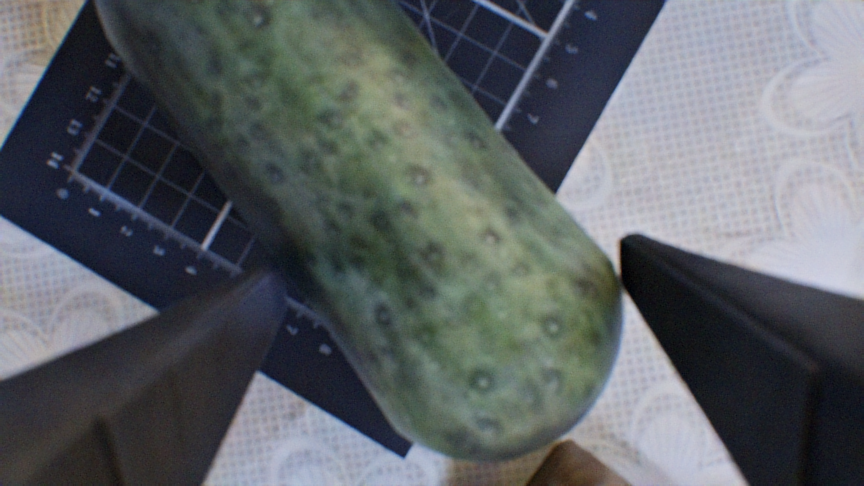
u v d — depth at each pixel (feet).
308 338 0.517
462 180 0.359
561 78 0.514
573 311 0.344
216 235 0.524
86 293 0.538
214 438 0.291
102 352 0.260
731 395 0.253
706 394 0.280
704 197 0.514
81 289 0.539
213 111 0.375
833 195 0.508
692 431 0.506
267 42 0.358
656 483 0.506
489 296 0.339
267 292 0.389
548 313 0.340
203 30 0.363
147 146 0.531
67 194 0.533
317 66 0.356
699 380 0.287
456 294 0.340
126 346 0.265
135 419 0.224
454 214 0.350
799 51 0.514
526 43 0.517
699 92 0.517
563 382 0.345
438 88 0.381
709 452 0.505
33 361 0.538
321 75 0.356
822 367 0.197
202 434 0.279
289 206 0.370
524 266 0.348
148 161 0.530
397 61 0.373
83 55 0.537
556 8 0.517
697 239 0.512
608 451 0.509
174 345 0.271
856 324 0.216
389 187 0.347
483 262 0.344
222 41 0.361
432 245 0.344
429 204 0.348
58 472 0.187
